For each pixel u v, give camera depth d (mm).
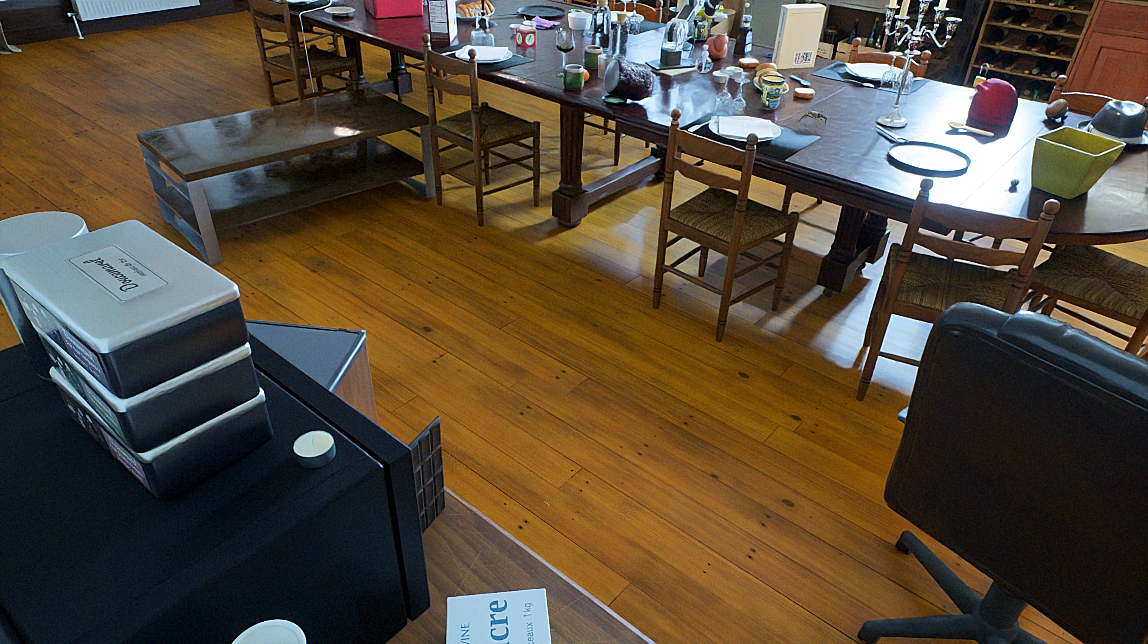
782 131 2939
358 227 3823
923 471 1613
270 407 827
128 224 765
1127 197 2508
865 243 3458
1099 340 1243
